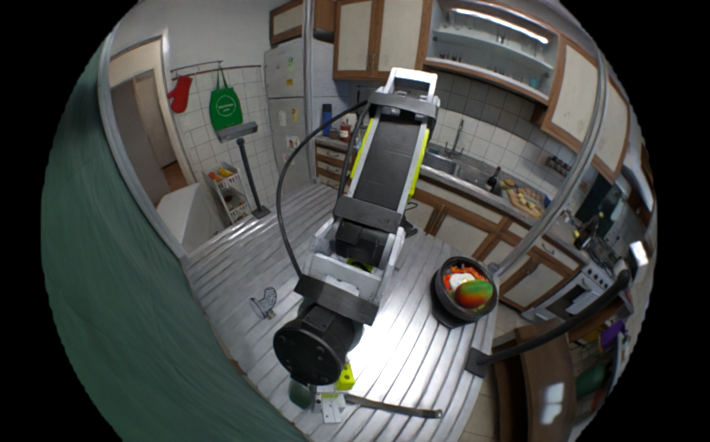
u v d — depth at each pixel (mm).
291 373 117
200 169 1232
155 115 2418
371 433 201
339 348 110
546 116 558
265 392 244
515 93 758
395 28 761
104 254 88
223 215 1608
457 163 1251
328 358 104
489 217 963
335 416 140
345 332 131
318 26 833
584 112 330
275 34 979
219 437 70
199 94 899
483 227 1019
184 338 184
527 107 756
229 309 362
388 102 173
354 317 128
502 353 220
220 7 502
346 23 871
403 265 500
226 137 388
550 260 764
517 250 389
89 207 71
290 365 116
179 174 2922
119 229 150
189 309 271
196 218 936
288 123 1453
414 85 189
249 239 536
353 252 179
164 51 444
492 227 975
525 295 1012
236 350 295
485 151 1173
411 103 169
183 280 358
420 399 249
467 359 295
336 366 103
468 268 431
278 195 211
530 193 1042
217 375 183
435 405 233
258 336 327
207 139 1164
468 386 259
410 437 189
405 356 326
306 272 156
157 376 75
